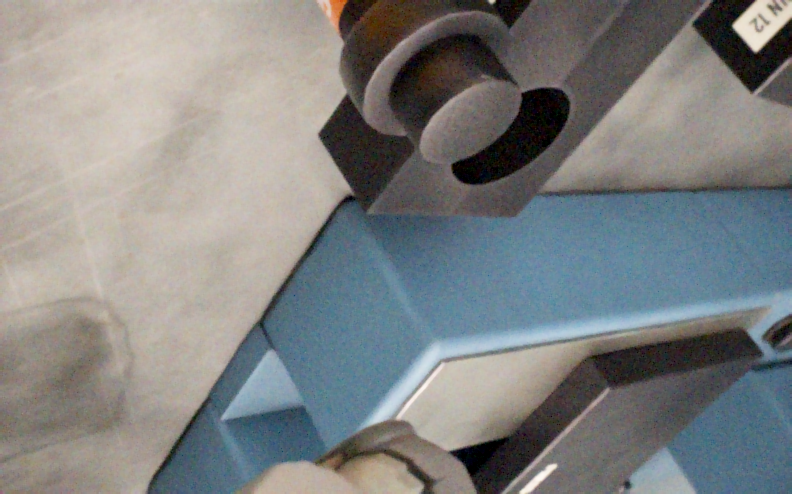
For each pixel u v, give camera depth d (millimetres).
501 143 338
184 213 323
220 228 337
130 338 360
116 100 274
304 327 372
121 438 410
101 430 398
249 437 412
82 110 271
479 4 235
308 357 371
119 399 387
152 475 447
